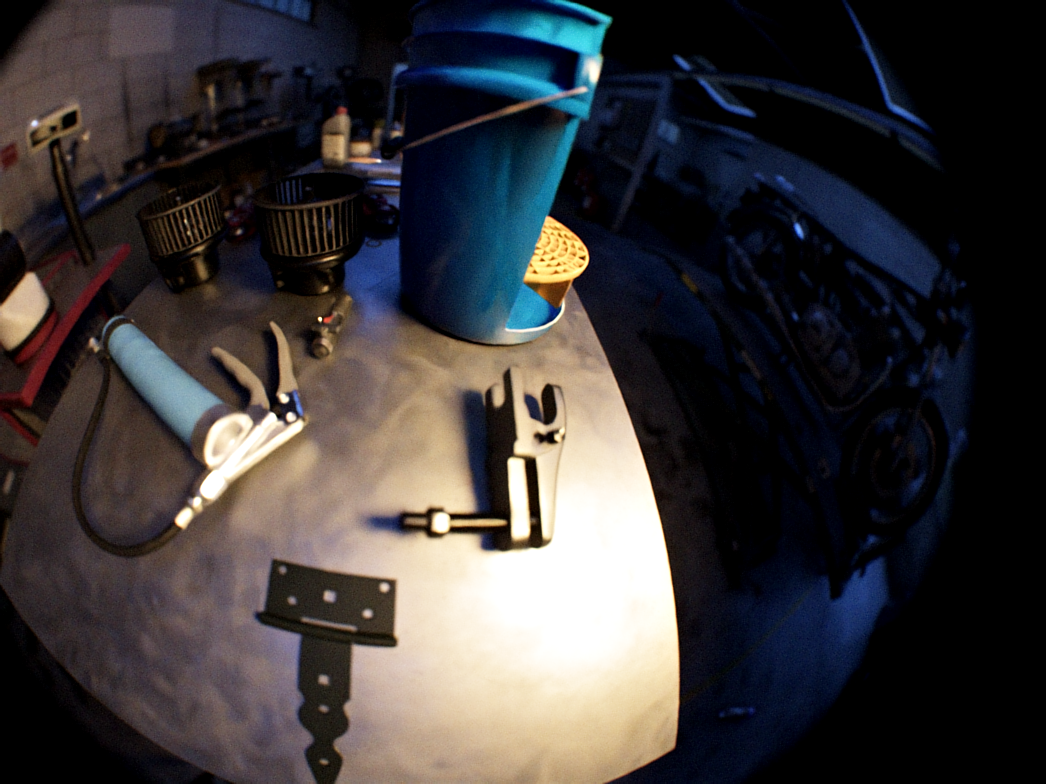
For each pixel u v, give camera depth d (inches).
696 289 55.02
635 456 11.66
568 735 3.53
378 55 176.70
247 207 20.78
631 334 77.35
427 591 7.36
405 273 14.85
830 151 50.94
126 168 40.21
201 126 52.39
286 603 6.15
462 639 6.34
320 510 8.62
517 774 2.46
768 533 34.91
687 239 176.49
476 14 5.15
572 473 10.86
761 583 27.08
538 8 4.44
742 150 145.19
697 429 53.85
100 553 4.42
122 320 9.64
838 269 20.84
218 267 16.24
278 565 6.93
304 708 3.74
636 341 75.45
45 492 4.21
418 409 12.06
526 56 5.72
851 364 18.76
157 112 41.87
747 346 41.09
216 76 49.94
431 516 7.59
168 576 5.33
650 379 65.44
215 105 64.55
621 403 13.79
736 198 103.01
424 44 6.88
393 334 14.81
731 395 66.61
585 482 10.62
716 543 35.89
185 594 5.18
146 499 6.80
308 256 13.58
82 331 28.60
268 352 12.79
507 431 9.94
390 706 4.43
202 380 10.99
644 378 65.33
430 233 11.66
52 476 4.91
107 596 3.47
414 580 7.57
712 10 39.97
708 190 144.66
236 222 18.81
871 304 32.03
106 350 8.92
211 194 12.39
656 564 8.10
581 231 131.24
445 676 5.39
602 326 77.26
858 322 39.38
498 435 10.46
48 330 9.16
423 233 11.96
